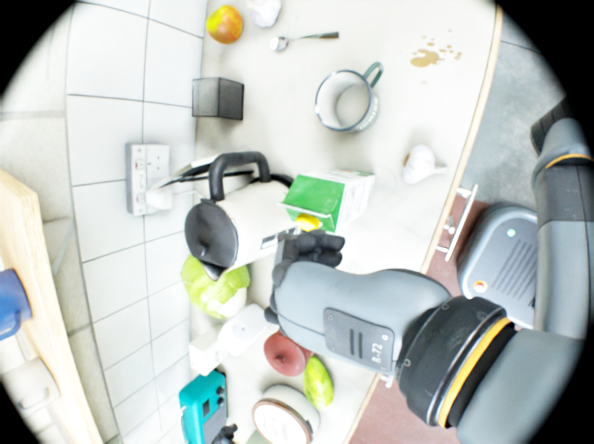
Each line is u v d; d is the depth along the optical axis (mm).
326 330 158
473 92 388
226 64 585
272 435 744
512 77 961
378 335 136
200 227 438
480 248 991
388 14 412
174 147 636
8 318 313
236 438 983
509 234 925
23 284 333
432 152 419
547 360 81
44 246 293
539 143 271
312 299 158
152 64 514
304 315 166
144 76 512
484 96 382
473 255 1013
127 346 697
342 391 670
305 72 508
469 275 1033
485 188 1129
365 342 142
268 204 486
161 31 501
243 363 829
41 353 400
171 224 706
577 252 155
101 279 576
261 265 689
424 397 106
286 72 526
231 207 430
